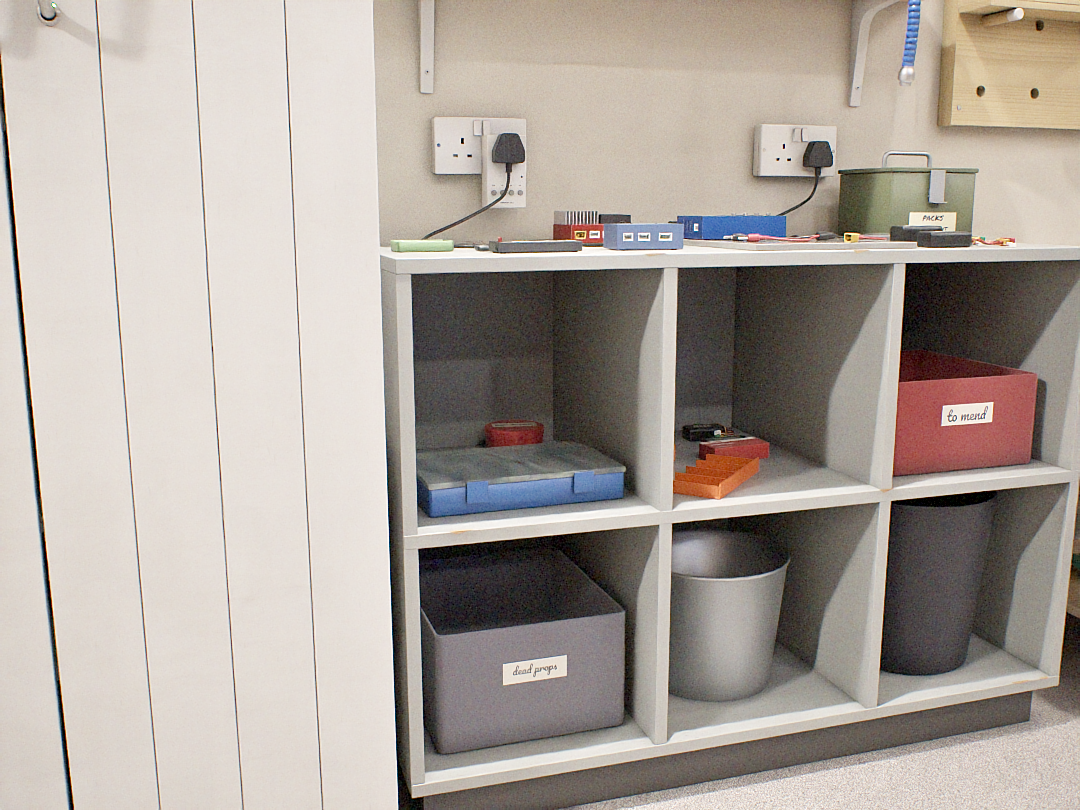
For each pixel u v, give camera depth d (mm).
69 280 995
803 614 1657
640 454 1395
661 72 1706
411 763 1305
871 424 1453
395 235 1626
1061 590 1575
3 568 1024
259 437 1076
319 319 1073
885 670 1622
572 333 1632
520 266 1229
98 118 977
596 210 1716
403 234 1629
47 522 1029
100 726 1081
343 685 1152
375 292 1085
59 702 1078
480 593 1675
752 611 1498
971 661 1657
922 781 1475
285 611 1118
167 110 994
